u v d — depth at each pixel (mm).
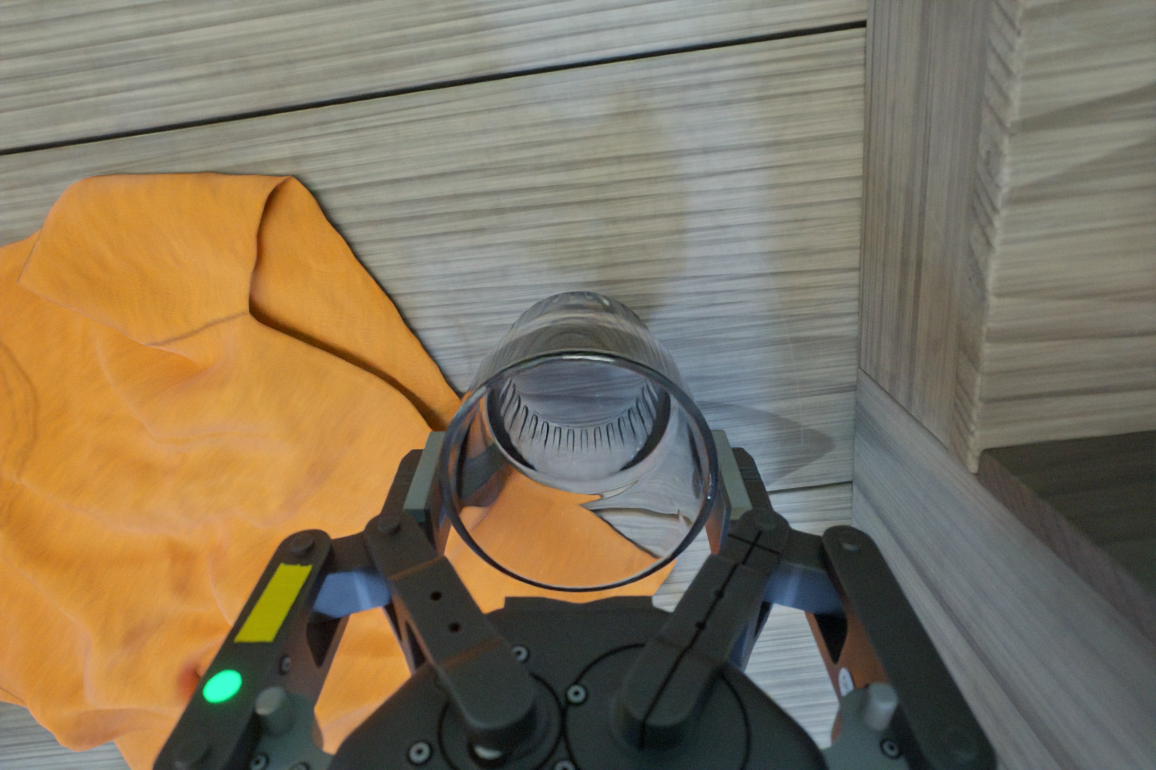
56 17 197
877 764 110
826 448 259
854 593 133
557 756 105
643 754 104
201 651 278
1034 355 152
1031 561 150
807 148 213
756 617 139
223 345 227
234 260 216
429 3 196
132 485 238
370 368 240
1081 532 130
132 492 238
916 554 211
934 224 173
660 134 211
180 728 108
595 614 130
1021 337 150
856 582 136
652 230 224
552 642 124
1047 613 146
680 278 231
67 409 244
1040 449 158
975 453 163
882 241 207
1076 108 130
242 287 220
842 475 264
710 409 252
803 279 231
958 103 155
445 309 235
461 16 197
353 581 148
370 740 107
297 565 140
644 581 279
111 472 240
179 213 206
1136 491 139
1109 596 123
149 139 211
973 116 149
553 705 113
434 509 163
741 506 159
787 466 262
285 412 230
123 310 218
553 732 109
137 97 206
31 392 240
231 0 195
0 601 279
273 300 229
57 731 273
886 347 214
